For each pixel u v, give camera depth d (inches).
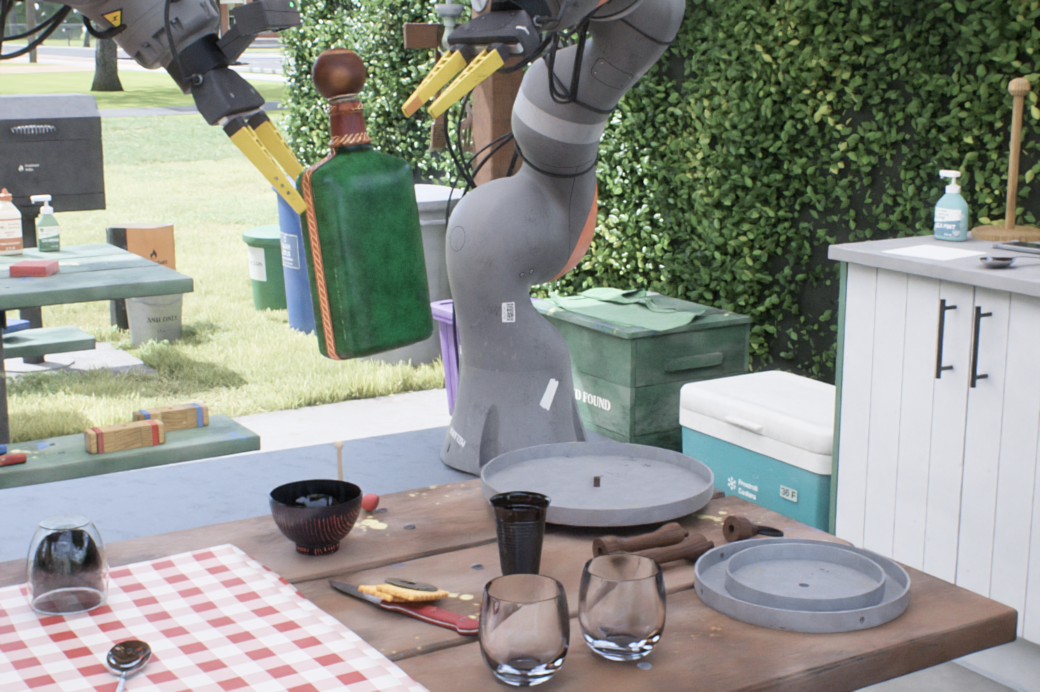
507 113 216.27
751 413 153.48
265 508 84.10
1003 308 118.17
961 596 64.60
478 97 217.36
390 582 62.79
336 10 297.56
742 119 191.67
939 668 128.89
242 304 296.33
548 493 75.99
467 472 90.90
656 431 172.80
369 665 57.28
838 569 66.92
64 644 59.35
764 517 74.99
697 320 174.67
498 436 90.23
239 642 59.49
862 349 131.98
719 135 199.48
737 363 177.45
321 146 309.70
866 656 58.70
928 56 167.49
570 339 179.10
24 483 125.32
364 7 283.39
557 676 56.63
